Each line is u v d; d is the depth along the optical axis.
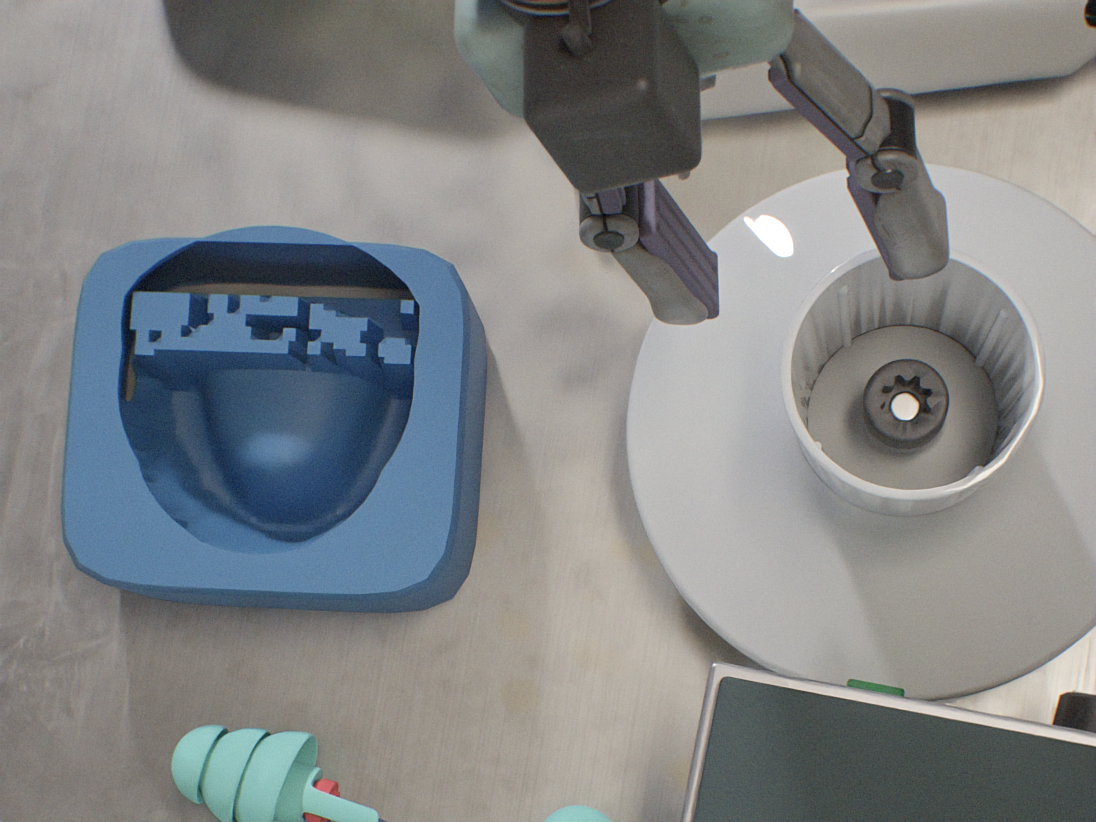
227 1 0.618
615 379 0.596
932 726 0.476
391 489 0.557
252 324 0.571
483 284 0.602
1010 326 0.501
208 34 0.617
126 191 0.615
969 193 0.557
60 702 0.602
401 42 0.612
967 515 0.536
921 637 0.545
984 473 0.487
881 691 0.524
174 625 0.601
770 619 0.550
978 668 0.545
